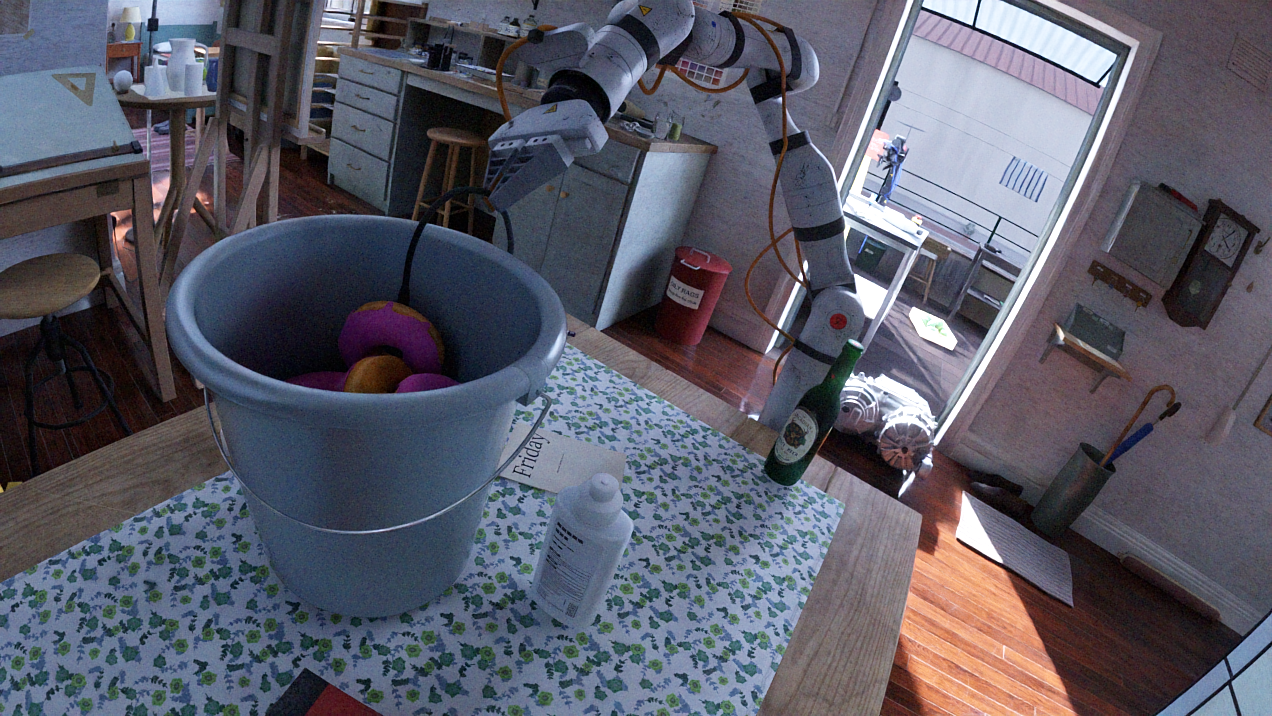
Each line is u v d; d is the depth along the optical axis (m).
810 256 0.945
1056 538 2.203
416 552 0.394
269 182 1.450
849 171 2.569
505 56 0.514
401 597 0.423
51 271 0.970
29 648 0.270
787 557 0.648
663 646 0.502
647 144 2.141
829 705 0.482
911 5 2.121
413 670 0.411
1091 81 2.623
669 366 2.541
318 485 0.318
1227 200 1.552
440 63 2.878
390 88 2.766
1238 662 1.037
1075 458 2.109
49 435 1.149
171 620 0.358
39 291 0.898
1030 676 1.460
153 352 1.344
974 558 1.935
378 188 3.054
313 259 0.452
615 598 0.537
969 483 2.411
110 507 0.412
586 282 2.504
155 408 1.407
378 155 2.972
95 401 1.323
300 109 1.360
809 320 0.936
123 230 2.168
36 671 0.261
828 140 2.437
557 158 0.478
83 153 0.978
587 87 0.509
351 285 0.488
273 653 0.376
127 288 1.821
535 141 0.482
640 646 0.496
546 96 0.514
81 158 0.966
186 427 0.532
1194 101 1.513
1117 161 1.792
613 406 0.818
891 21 2.089
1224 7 1.286
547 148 0.468
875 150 4.578
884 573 0.665
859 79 2.246
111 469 0.445
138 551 0.392
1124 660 1.581
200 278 0.325
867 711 0.483
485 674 0.429
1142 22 1.514
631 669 0.472
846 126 2.350
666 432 0.800
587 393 0.827
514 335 0.471
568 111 0.486
